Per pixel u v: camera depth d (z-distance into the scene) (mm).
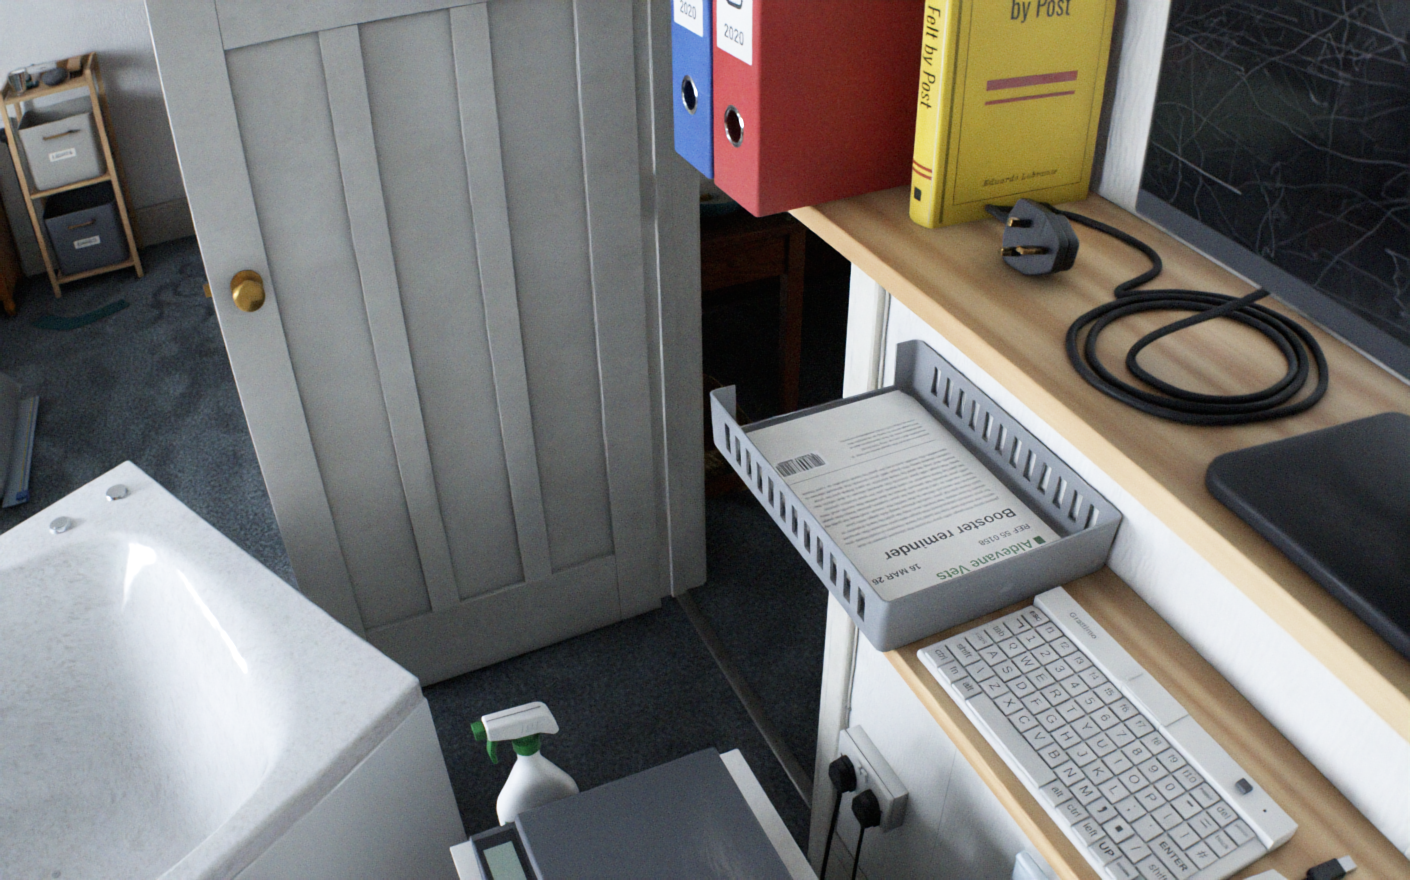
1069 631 924
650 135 1947
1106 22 798
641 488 2330
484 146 1775
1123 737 835
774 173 838
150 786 1851
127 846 1802
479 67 1699
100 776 1904
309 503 1975
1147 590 970
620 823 1252
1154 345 698
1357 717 765
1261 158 552
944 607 927
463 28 1652
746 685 2368
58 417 3219
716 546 2740
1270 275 569
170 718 1802
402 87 1668
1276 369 676
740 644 2471
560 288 1999
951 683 890
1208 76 569
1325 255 530
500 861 1234
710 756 1333
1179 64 586
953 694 883
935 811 1491
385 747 1562
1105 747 828
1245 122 555
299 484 1945
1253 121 550
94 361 3493
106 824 1837
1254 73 539
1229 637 882
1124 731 840
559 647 2463
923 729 1464
